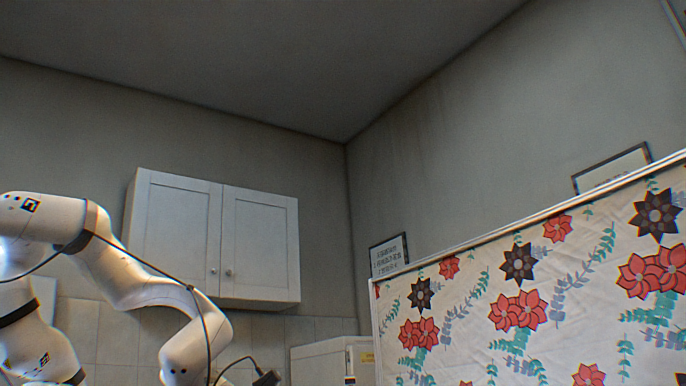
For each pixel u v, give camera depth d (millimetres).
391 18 2307
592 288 1180
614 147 1733
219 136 2877
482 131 2349
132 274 746
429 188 2607
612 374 1079
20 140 2180
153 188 2247
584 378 1140
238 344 2439
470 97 2460
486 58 2407
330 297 2887
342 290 2956
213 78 2648
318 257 2951
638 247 1095
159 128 2665
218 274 2264
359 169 3226
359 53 2541
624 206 1147
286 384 2498
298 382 2433
